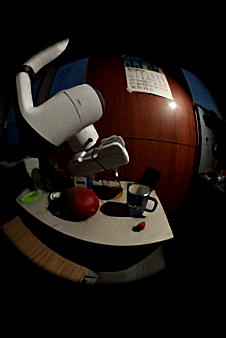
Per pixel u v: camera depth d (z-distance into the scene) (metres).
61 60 0.579
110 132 0.537
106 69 0.431
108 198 0.382
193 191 0.410
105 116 0.522
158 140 0.493
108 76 0.448
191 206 0.377
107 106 0.506
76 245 0.207
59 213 0.260
